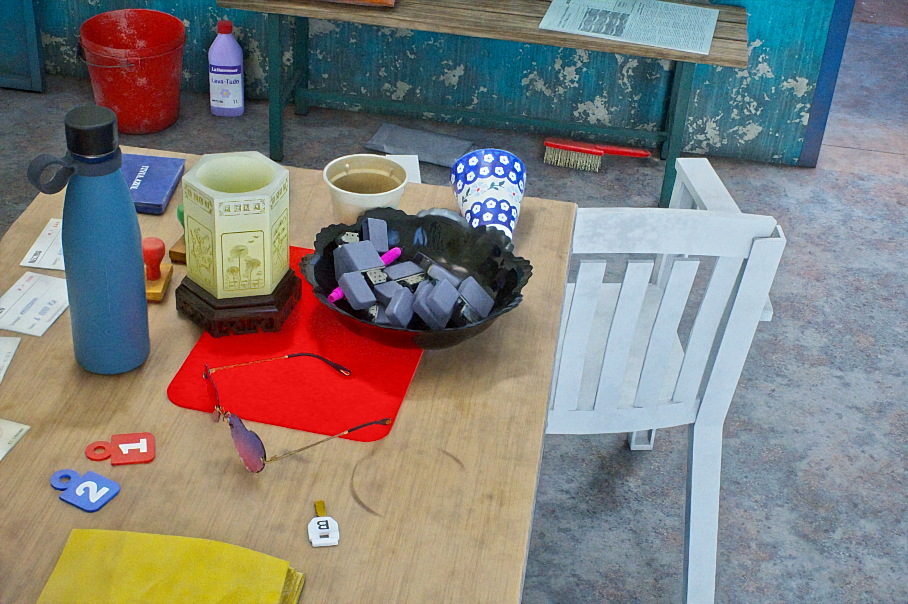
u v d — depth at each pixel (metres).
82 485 1.163
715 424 2.046
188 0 3.718
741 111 3.655
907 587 2.391
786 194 3.576
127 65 3.467
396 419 1.269
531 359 1.362
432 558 1.121
